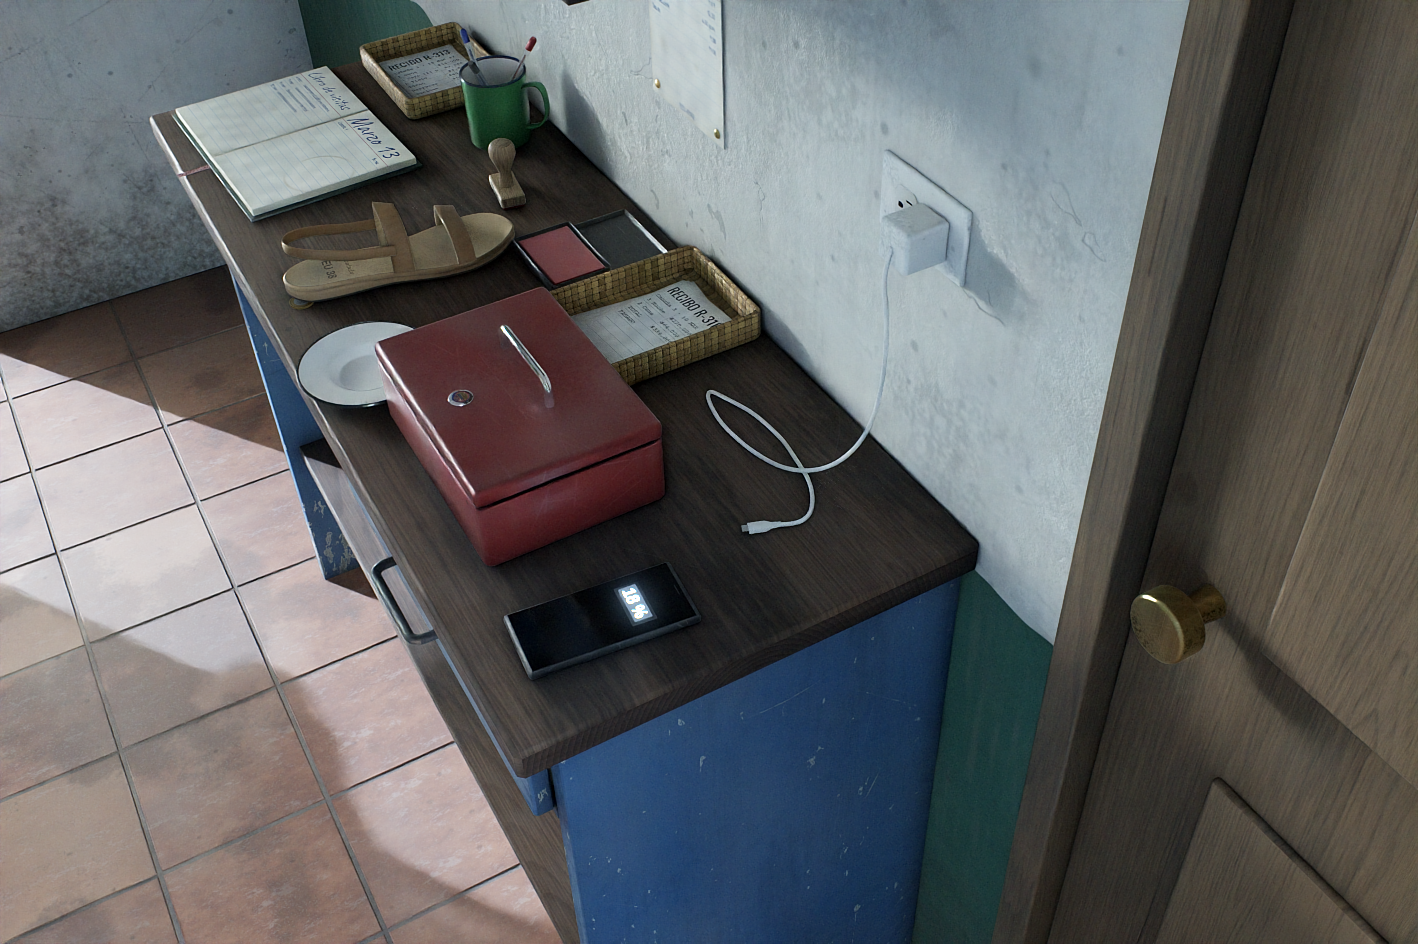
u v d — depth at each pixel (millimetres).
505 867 2022
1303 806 1018
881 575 1219
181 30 2840
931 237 1098
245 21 2893
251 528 2552
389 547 1291
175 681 2293
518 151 1774
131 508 2600
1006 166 1027
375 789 2127
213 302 3078
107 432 2763
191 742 2202
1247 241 873
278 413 2198
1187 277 892
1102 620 1108
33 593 2448
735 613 1192
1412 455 809
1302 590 928
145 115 2903
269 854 2049
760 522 1263
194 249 3128
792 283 1394
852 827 1479
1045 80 956
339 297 1544
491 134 1754
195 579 2461
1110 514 1044
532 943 1933
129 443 2736
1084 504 1069
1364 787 955
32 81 2755
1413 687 872
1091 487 1053
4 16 2663
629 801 1240
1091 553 1084
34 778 2160
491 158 1649
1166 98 863
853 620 1213
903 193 1147
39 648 2354
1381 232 784
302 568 2473
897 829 1535
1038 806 1303
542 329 1345
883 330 1269
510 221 1620
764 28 1265
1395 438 816
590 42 1630
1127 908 1290
